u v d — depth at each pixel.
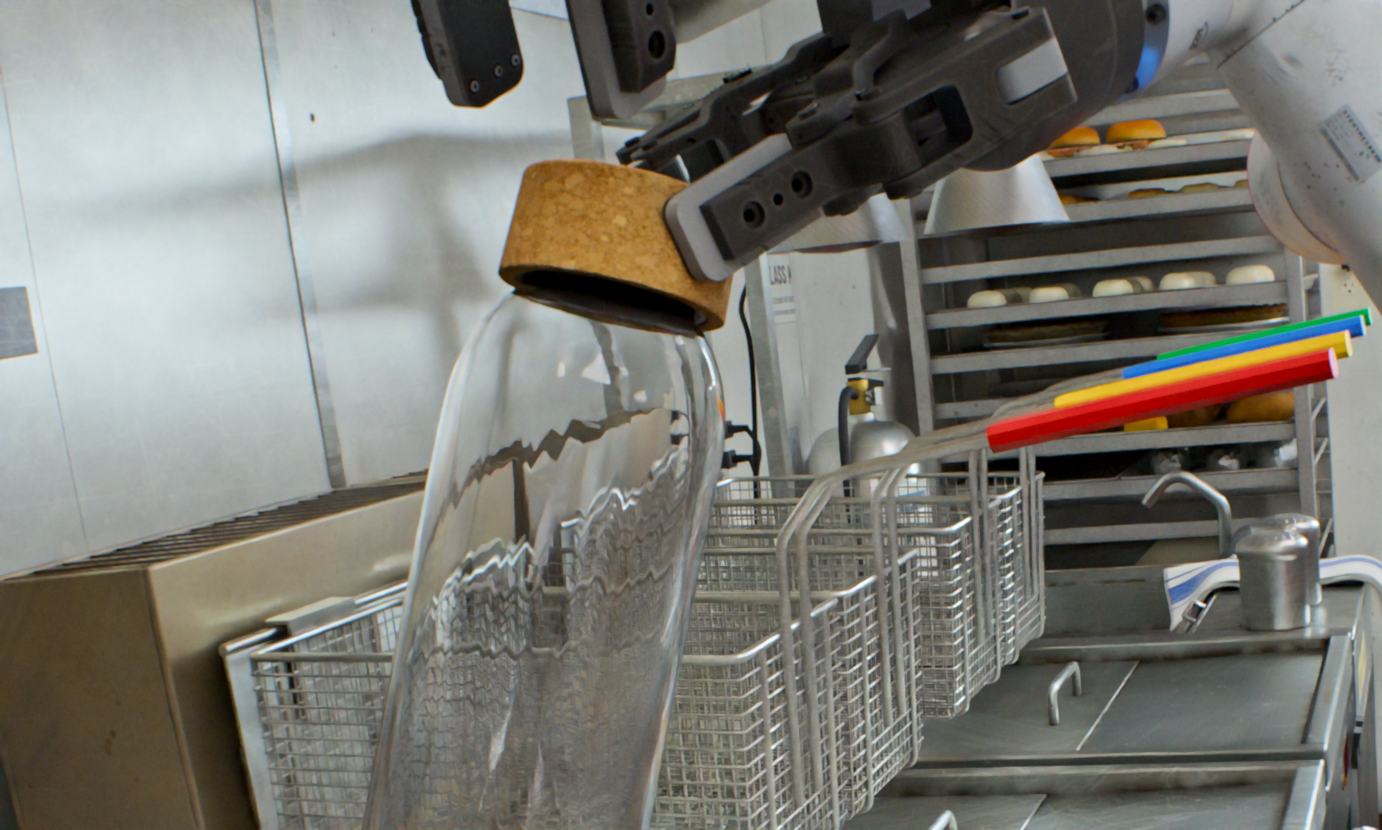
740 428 2.233
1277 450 2.898
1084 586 2.073
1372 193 0.534
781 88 0.462
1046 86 0.413
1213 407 3.094
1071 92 0.418
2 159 1.107
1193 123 3.120
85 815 1.013
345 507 1.202
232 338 1.349
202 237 1.311
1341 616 1.722
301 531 1.082
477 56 0.380
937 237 3.072
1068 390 1.288
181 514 1.292
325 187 1.466
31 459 1.142
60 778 1.010
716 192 0.395
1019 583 1.518
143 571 0.948
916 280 2.859
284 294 1.413
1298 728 1.322
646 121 1.795
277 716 1.024
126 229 1.228
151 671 0.966
